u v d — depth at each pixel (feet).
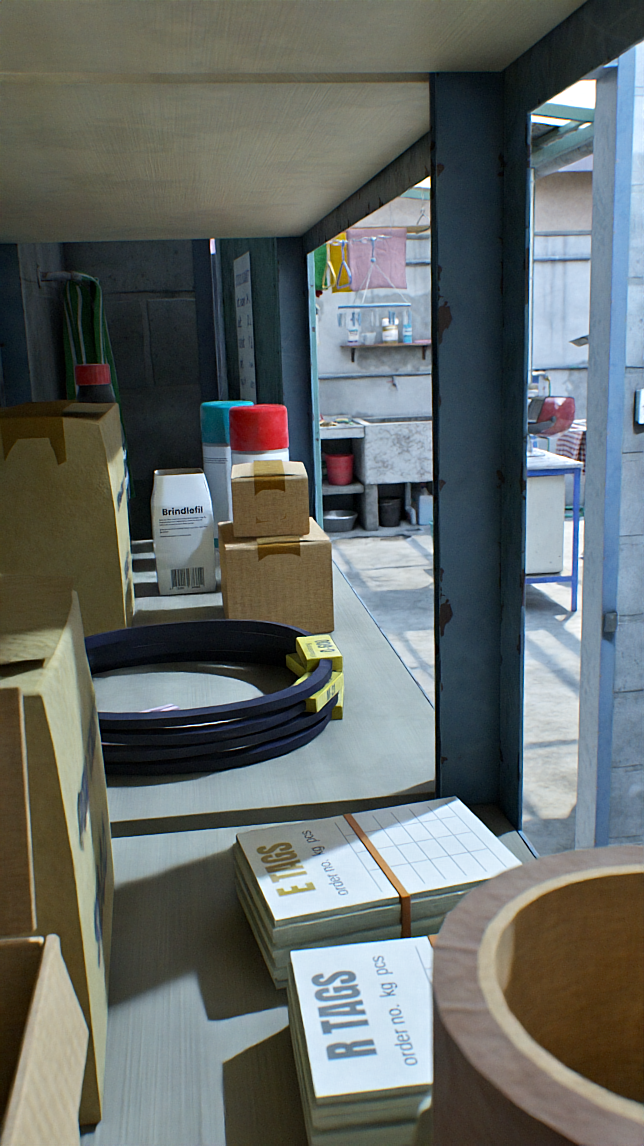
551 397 17.268
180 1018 1.279
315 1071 1.040
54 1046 0.850
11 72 1.456
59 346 6.465
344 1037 1.089
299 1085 1.129
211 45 1.355
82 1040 0.937
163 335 7.258
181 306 7.230
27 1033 0.814
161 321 7.235
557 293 27.073
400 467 25.449
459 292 1.625
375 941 1.361
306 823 1.566
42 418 2.634
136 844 1.723
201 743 1.994
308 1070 1.057
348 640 2.815
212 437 3.921
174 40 1.326
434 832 1.524
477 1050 0.564
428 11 1.242
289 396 4.261
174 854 1.685
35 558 2.709
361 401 27.019
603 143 7.575
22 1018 0.952
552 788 11.192
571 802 10.850
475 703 1.789
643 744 8.514
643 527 8.078
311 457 4.298
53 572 2.724
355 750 2.077
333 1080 1.027
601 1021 0.767
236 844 1.530
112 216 3.213
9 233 3.609
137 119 1.798
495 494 1.708
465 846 1.480
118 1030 1.261
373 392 27.008
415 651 16.100
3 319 4.042
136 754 1.969
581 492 28.413
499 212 1.605
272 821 1.847
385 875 1.408
